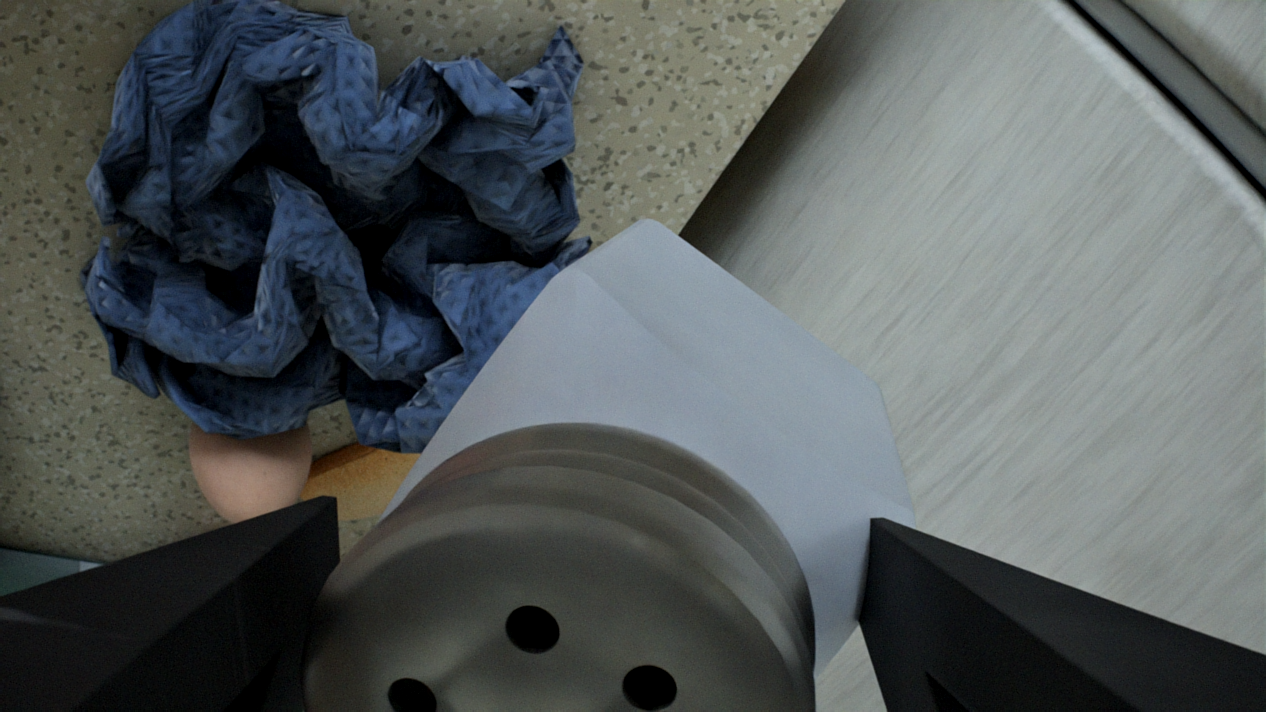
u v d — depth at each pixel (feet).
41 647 0.187
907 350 1.035
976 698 0.262
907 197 1.077
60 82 0.878
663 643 0.240
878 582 0.333
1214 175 0.783
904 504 0.358
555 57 1.009
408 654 0.250
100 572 0.235
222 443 1.085
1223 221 0.766
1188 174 0.801
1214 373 0.751
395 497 0.355
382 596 0.247
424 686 0.325
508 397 0.330
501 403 0.330
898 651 0.314
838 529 0.332
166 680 0.206
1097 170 0.883
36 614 0.203
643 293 0.381
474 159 0.963
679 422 0.319
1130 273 0.835
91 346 1.099
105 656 0.190
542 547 0.239
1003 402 0.923
